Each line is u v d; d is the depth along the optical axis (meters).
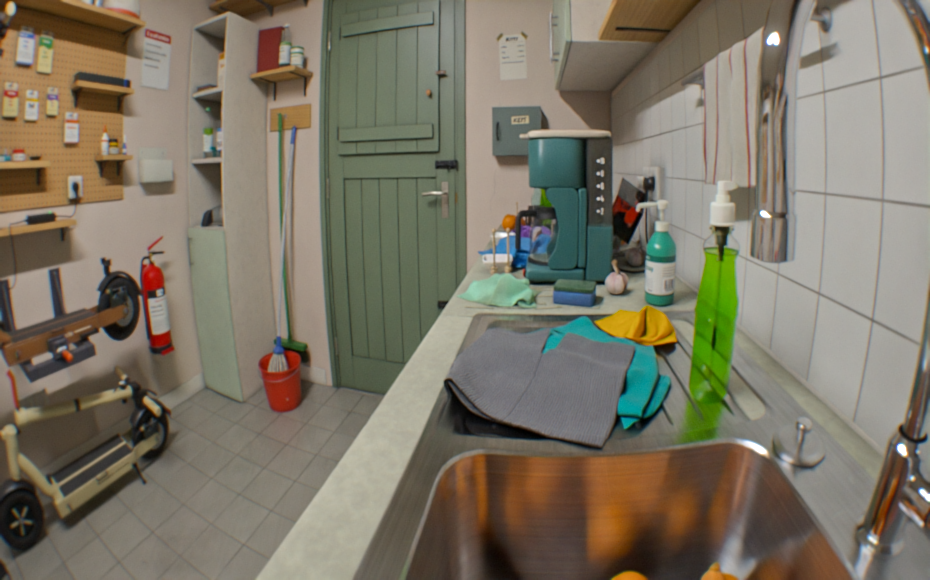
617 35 1.052
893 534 0.117
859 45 0.278
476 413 0.431
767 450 0.288
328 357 2.241
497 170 2.030
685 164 0.897
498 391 0.481
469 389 0.457
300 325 2.265
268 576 0.192
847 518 0.170
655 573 0.332
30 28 0.754
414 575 0.235
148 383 1.481
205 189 2.043
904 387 0.194
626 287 0.852
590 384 0.456
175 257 1.795
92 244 1.195
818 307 0.364
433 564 0.280
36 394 0.738
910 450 0.123
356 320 2.210
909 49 0.200
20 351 0.579
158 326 1.479
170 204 1.767
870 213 0.274
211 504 1.118
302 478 1.425
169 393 1.622
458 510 0.351
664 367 0.514
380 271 2.170
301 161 2.211
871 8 0.248
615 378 0.450
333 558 0.224
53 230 0.958
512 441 0.379
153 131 1.623
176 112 1.799
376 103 2.102
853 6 0.279
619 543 0.341
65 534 0.580
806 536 0.192
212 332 1.891
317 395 2.118
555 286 0.813
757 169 0.153
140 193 1.534
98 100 1.215
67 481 0.688
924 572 0.080
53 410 0.687
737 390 0.410
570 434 0.381
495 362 0.559
